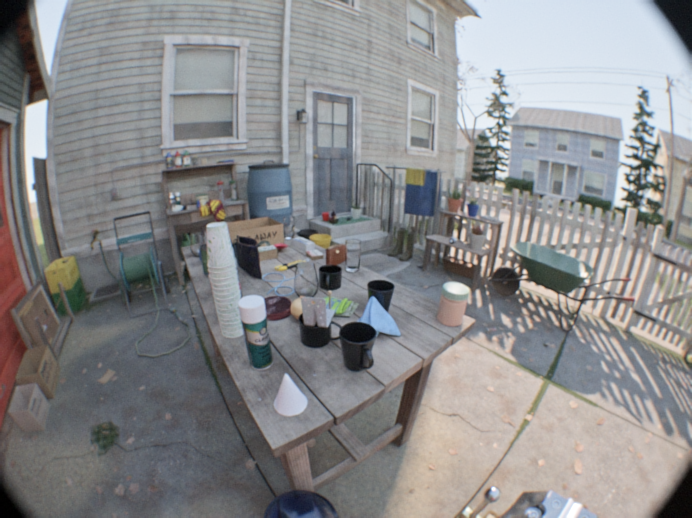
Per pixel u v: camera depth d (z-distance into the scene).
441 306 0.811
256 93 3.070
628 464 0.581
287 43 2.926
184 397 1.346
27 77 0.959
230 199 3.103
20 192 1.334
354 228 4.020
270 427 0.465
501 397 1.354
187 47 2.312
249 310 0.557
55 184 1.858
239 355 0.668
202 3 2.113
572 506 0.327
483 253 2.558
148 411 1.185
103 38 1.576
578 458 0.800
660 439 0.560
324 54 3.399
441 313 0.813
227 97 2.962
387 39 3.934
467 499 0.802
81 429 0.891
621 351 1.461
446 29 4.724
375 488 0.919
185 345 1.812
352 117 4.120
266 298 0.919
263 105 3.185
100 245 2.338
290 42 3.032
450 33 4.838
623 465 0.598
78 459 0.706
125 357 1.571
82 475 0.634
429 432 1.196
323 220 4.129
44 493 0.383
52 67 1.276
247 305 0.564
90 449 0.803
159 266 2.310
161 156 2.639
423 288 2.797
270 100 3.221
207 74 2.687
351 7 3.241
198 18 2.191
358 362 0.606
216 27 2.389
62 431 0.807
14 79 0.750
